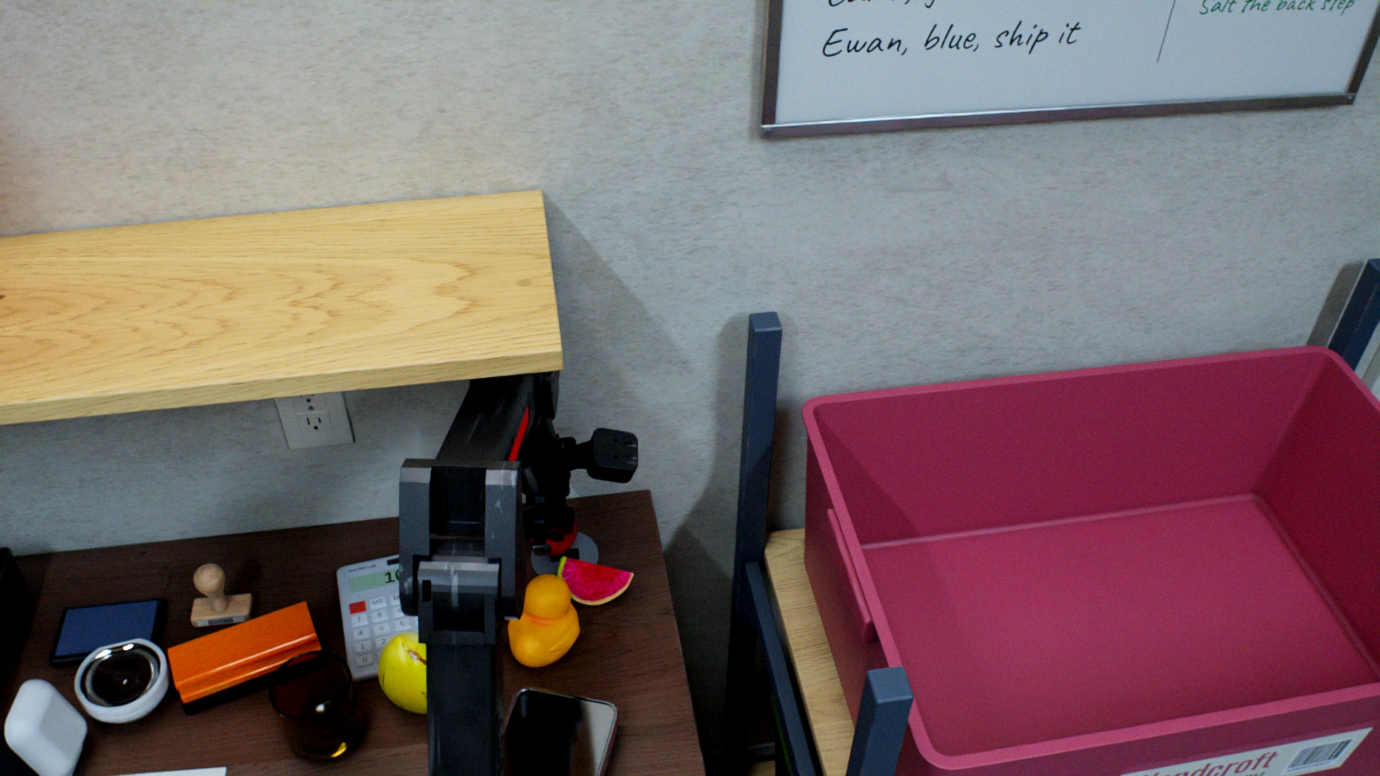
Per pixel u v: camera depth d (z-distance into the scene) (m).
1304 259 1.314
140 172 1.006
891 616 1.319
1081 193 1.198
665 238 1.149
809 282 1.216
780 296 1.221
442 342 0.912
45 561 1.270
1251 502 1.460
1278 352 1.323
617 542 1.310
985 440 1.323
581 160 1.076
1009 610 1.327
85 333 0.915
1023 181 1.176
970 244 1.218
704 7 0.997
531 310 0.945
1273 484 1.438
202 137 0.995
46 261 0.989
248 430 1.219
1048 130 1.140
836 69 1.043
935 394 1.266
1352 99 1.152
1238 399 1.354
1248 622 1.315
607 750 1.072
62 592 1.238
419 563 0.831
